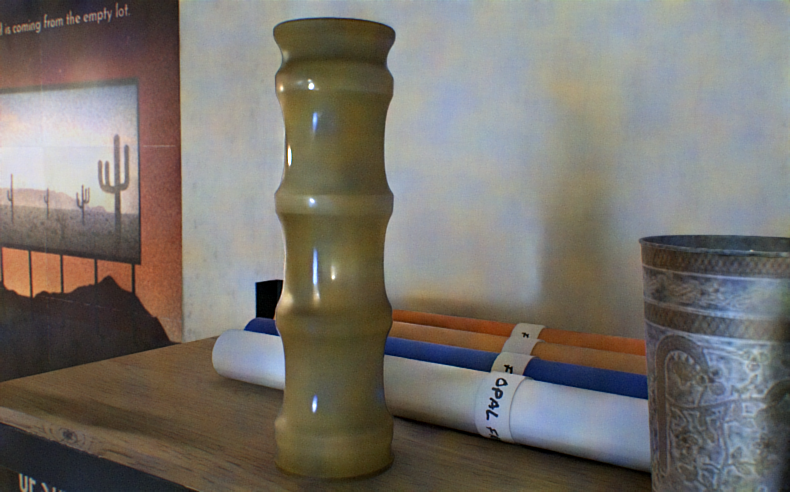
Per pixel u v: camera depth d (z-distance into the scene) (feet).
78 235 3.681
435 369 1.701
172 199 3.296
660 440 1.056
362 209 1.360
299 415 1.410
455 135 2.499
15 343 4.081
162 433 1.653
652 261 1.032
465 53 2.455
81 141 3.616
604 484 1.401
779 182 1.976
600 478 1.429
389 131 2.643
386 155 2.658
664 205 2.143
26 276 3.960
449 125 2.509
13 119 3.925
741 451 0.967
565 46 2.268
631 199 2.194
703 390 0.981
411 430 1.689
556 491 1.368
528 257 2.387
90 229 3.626
